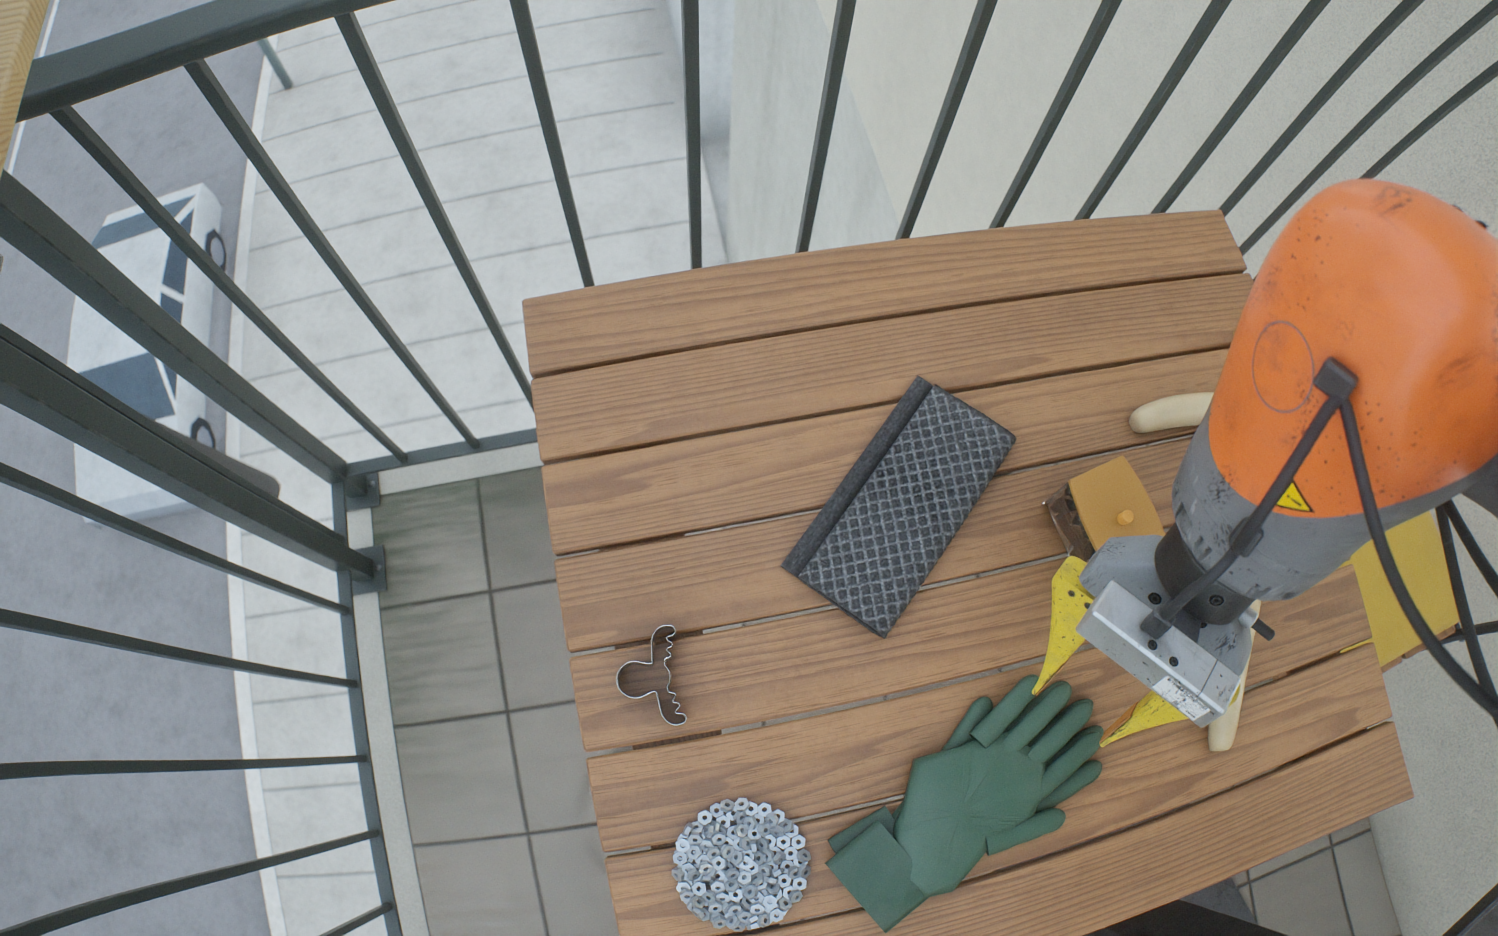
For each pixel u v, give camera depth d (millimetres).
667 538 677
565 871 1230
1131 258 747
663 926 572
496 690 1317
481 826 1249
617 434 688
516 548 1389
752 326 718
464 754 1284
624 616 644
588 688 627
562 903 1213
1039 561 1385
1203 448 360
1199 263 748
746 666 633
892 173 3487
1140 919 1062
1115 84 1717
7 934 441
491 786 1269
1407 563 896
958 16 2446
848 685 628
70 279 648
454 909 1205
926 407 686
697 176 776
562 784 1273
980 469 663
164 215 636
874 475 668
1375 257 246
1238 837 583
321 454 1226
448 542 1391
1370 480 275
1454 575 329
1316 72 1098
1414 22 906
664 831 594
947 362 710
